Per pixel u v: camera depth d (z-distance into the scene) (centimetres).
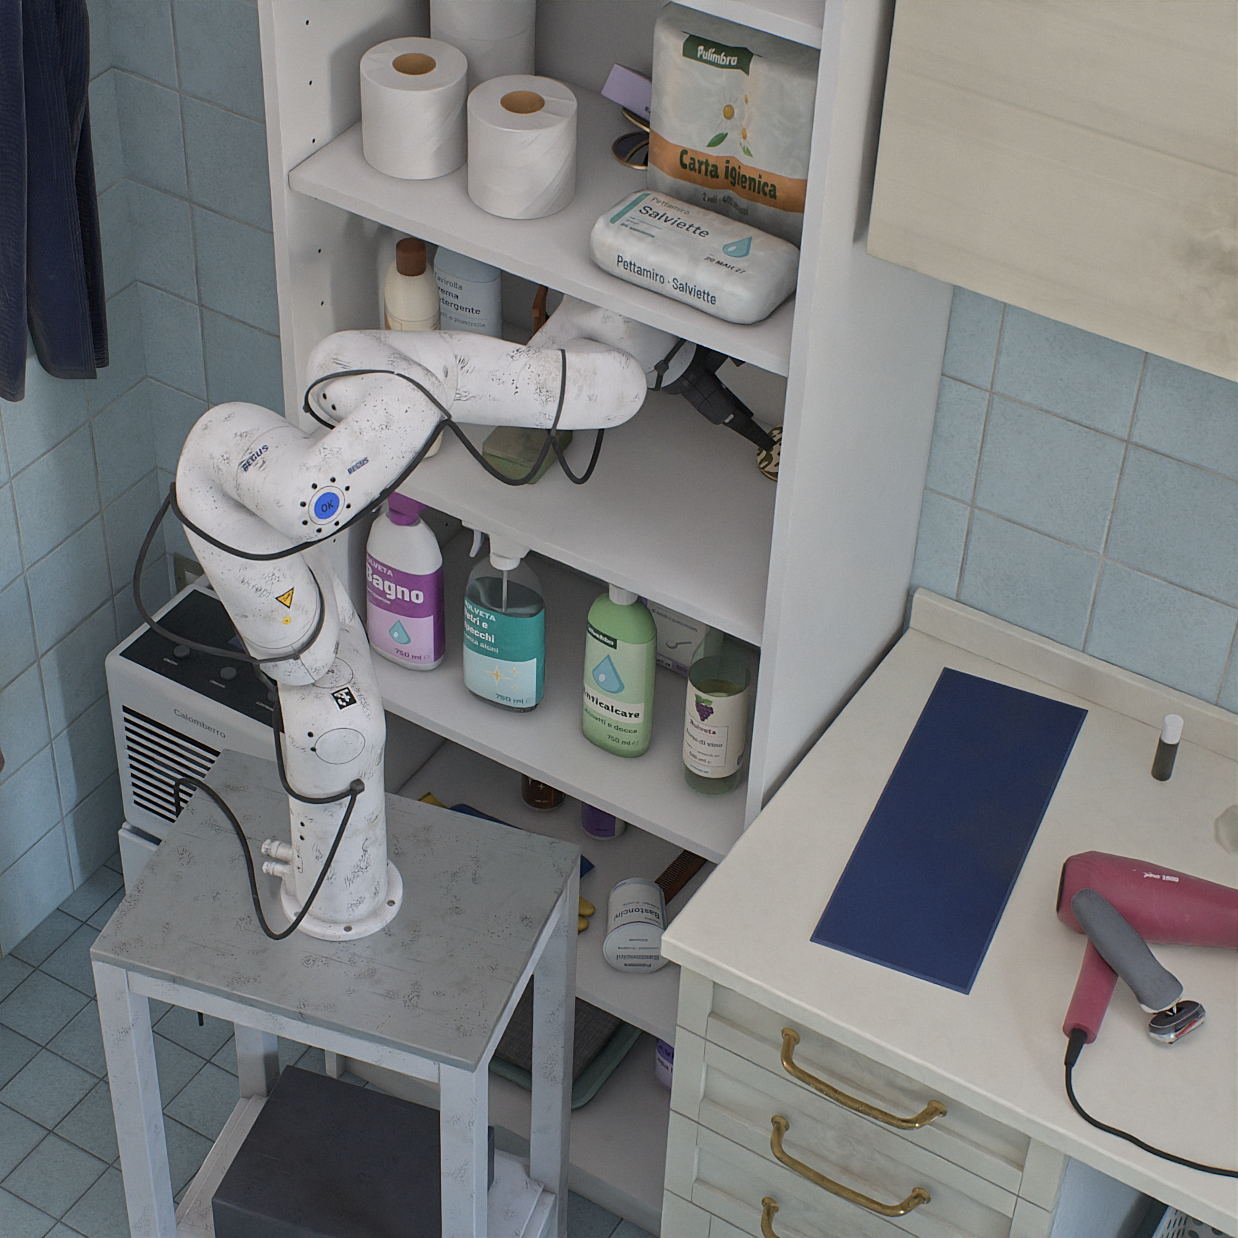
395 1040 252.4
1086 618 272.8
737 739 276.6
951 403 266.2
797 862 257.9
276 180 252.8
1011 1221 253.1
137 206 317.9
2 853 348.9
